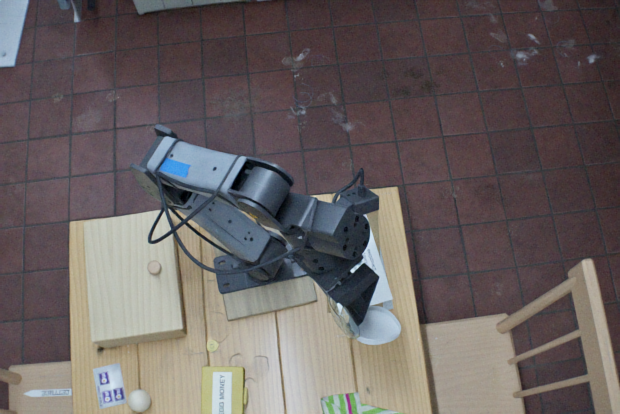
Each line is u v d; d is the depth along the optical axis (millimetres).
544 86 2370
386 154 2273
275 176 874
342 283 972
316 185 2234
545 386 1412
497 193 2229
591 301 1198
